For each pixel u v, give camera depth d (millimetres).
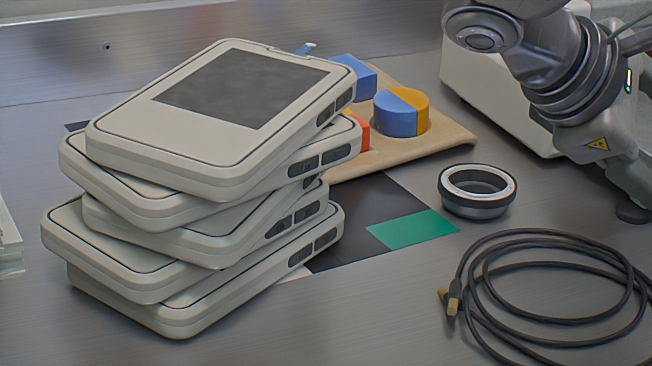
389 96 985
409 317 747
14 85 1014
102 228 717
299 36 1125
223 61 811
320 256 814
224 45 837
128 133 696
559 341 716
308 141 757
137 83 1066
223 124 715
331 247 827
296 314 745
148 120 714
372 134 974
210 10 1073
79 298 746
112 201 693
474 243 832
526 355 708
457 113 1057
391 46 1176
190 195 685
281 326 731
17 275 763
